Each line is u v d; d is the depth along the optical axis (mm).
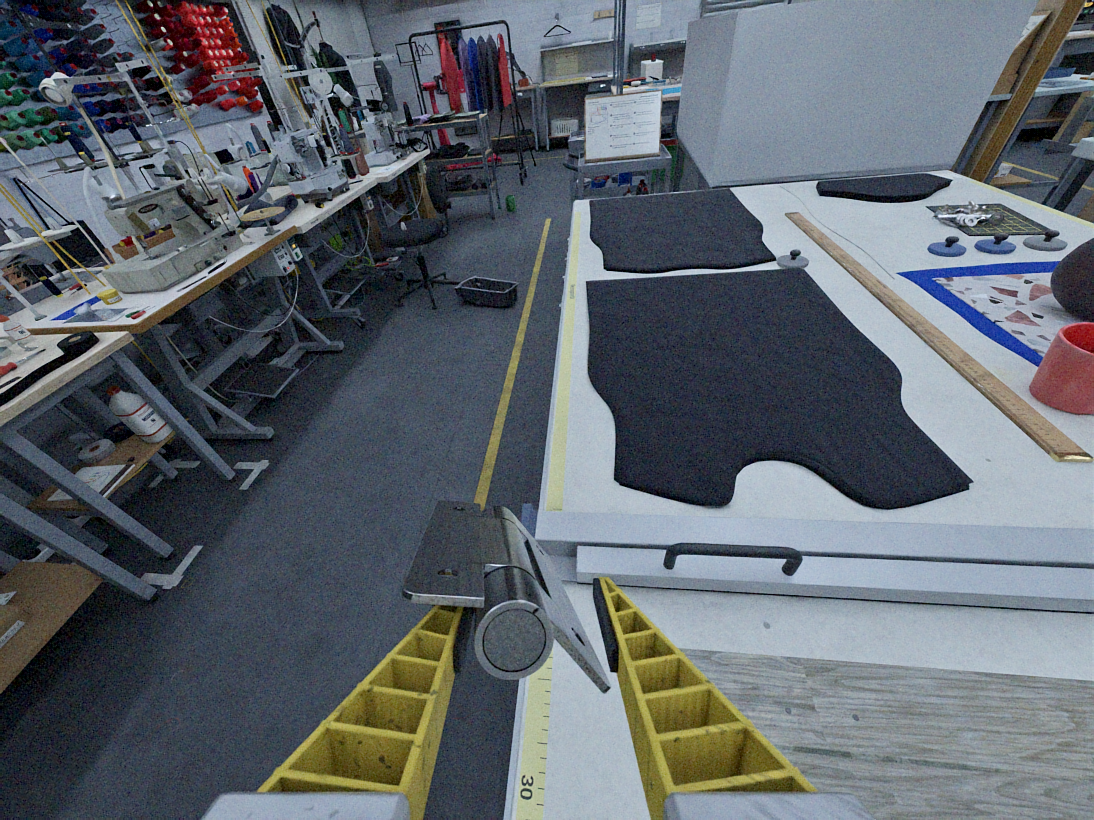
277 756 1095
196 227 1806
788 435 589
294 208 2454
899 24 1447
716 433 607
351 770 78
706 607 436
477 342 2570
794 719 359
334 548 1559
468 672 1197
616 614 112
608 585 129
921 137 1644
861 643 397
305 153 2515
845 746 342
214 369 2043
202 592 1479
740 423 617
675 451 589
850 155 1716
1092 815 300
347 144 2775
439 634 104
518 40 6464
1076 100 4457
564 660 413
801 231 1153
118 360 1419
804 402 636
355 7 6215
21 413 1184
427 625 110
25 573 1381
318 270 2787
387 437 1997
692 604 440
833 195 1328
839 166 1747
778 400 645
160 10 3318
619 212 1416
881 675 376
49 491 1452
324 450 1974
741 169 1806
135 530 1470
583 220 1420
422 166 3739
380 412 2148
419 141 3679
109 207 1530
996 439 558
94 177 1812
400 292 3263
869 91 1575
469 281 3018
